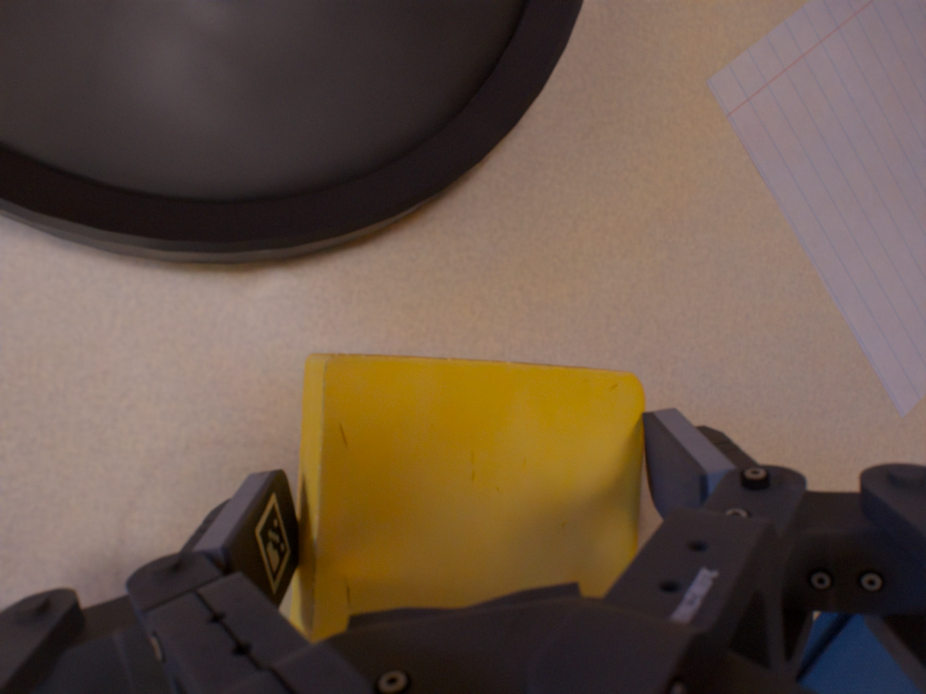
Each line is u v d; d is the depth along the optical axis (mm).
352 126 151
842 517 101
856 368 217
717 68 199
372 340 170
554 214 184
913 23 221
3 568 146
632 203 191
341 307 167
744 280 203
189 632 82
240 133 144
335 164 151
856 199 215
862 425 218
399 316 172
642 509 194
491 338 179
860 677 208
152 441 155
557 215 184
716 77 199
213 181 143
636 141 191
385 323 171
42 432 148
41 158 135
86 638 103
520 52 161
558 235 185
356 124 152
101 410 152
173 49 140
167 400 156
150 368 154
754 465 111
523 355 182
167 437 156
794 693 66
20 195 128
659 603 73
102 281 151
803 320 210
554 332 185
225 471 160
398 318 172
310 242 143
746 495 102
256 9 145
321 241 145
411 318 173
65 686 101
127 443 153
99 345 151
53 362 149
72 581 150
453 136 156
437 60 157
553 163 184
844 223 214
